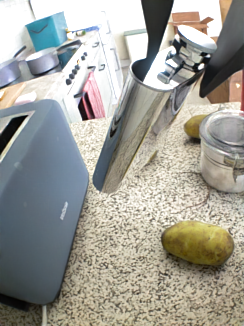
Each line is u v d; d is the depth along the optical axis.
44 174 0.285
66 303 0.288
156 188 0.417
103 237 0.365
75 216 0.362
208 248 0.266
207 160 0.358
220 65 0.106
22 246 0.225
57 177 0.318
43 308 0.278
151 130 0.118
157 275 0.297
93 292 0.296
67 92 1.155
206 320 0.228
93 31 1.761
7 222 0.208
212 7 2.640
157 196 0.403
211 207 0.358
